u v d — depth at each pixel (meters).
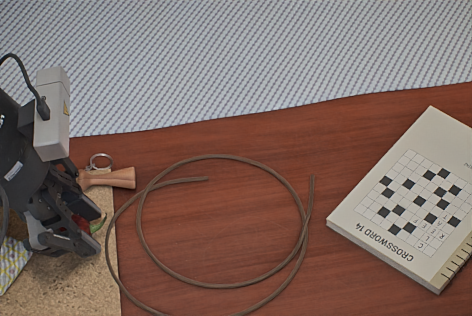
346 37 1.492
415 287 1.278
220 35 1.493
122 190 1.354
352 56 1.473
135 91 1.438
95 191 1.347
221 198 1.347
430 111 1.406
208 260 1.298
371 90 1.440
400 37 1.492
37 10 1.519
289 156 1.383
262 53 1.476
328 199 1.347
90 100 1.430
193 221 1.329
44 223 1.239
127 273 1.288
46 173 1.186
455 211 1.321
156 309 1.262
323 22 1.507
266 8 1.522
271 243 1.312
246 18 1.511
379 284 1.281
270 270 1.291
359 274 1.288
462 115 1.420
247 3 1.527
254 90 1.440
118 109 1.422
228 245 1.310
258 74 1.455
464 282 1.282
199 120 1.413
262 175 1.367
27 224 1.198
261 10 1.519
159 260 1.298
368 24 1.505
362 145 1.393
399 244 1.295
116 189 1.355
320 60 1.469
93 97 1.433
